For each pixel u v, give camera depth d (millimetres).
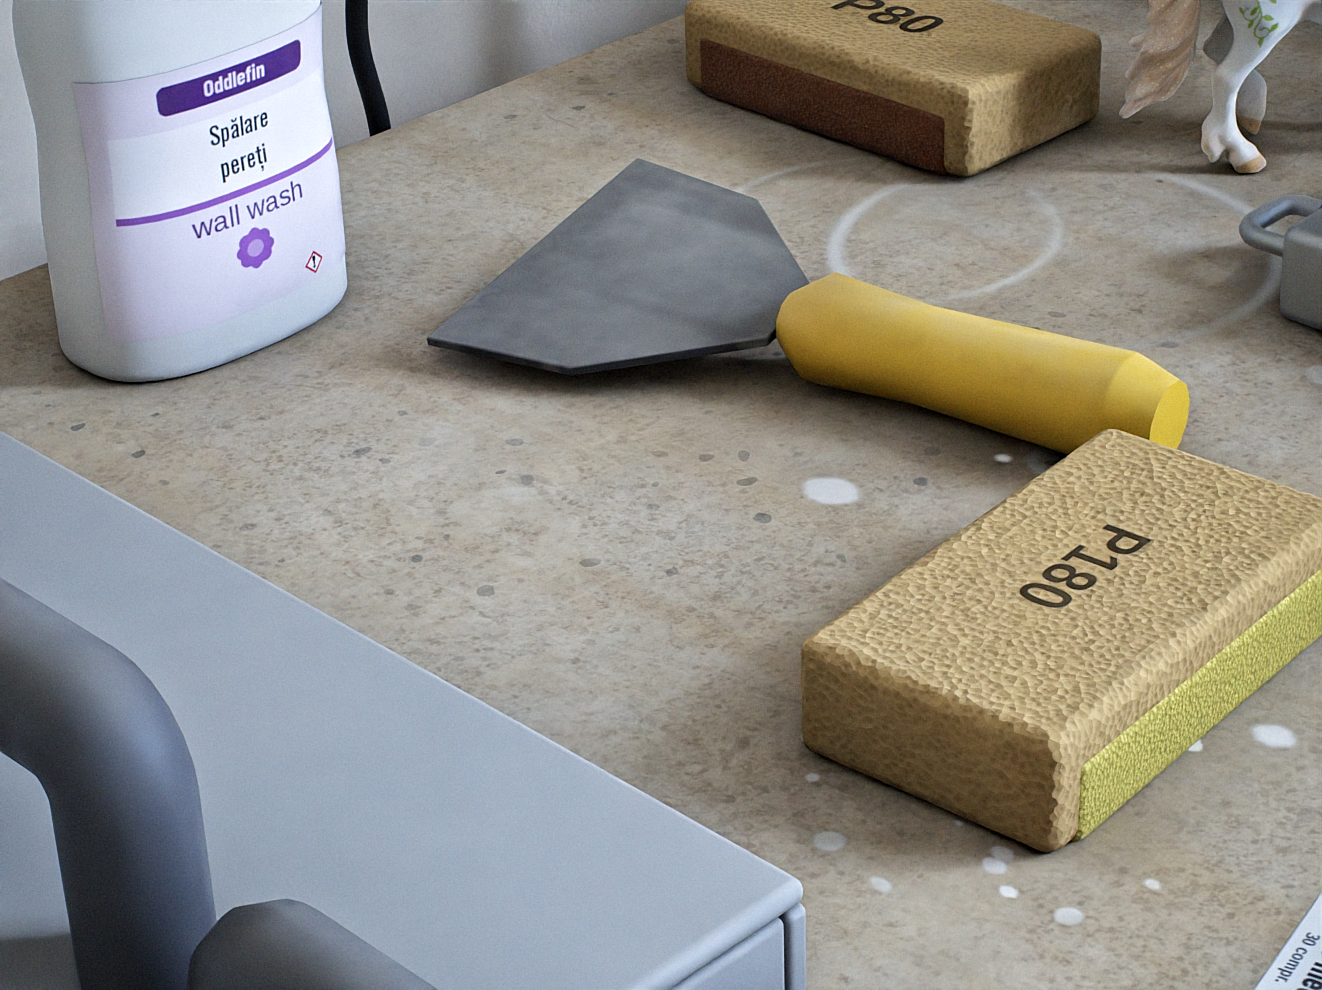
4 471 704
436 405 786
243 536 730
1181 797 624
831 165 913
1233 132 891
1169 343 803
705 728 651
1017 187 894
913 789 623
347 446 768
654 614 693
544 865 564
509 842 571
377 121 949
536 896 556
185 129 772
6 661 520
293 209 806
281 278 811
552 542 723
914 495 736
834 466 750
